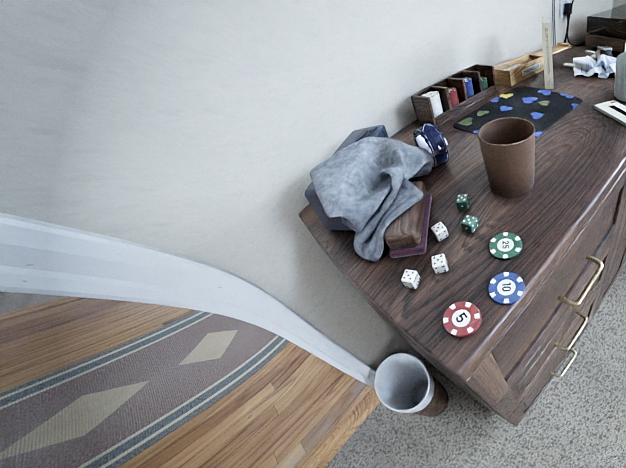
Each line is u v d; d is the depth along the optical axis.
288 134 0.387
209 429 0.947
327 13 0.364
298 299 0.533
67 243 0.309
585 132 0.503
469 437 0.891
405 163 0.382
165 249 0.349
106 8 0.286
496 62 0.722
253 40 0.328
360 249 0.348
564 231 0.367
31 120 0.287
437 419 0.934
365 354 0.805
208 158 0.336
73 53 0.285
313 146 0.434
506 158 0.351
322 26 0.365
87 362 1.178
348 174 0.342
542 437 0.877
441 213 0.403
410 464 0.826
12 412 1.098
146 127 0.308
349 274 0.354
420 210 0.365
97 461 0.955
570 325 0.710
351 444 0.866
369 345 0.808
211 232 0.366
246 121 0.345
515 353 0.426
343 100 0.440
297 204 0.456
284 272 0.481
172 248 0.351
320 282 0.577
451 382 1.022
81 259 0.317
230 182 0.357
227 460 0.883
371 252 0.350
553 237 0.363
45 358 1.218
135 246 0.328
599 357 1.038
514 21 0.676
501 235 0.366
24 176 0.295
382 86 0.494
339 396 0.979
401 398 0.889
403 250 0.354
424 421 0.929
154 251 0.336
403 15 0.443
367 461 0.831
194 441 0.937
